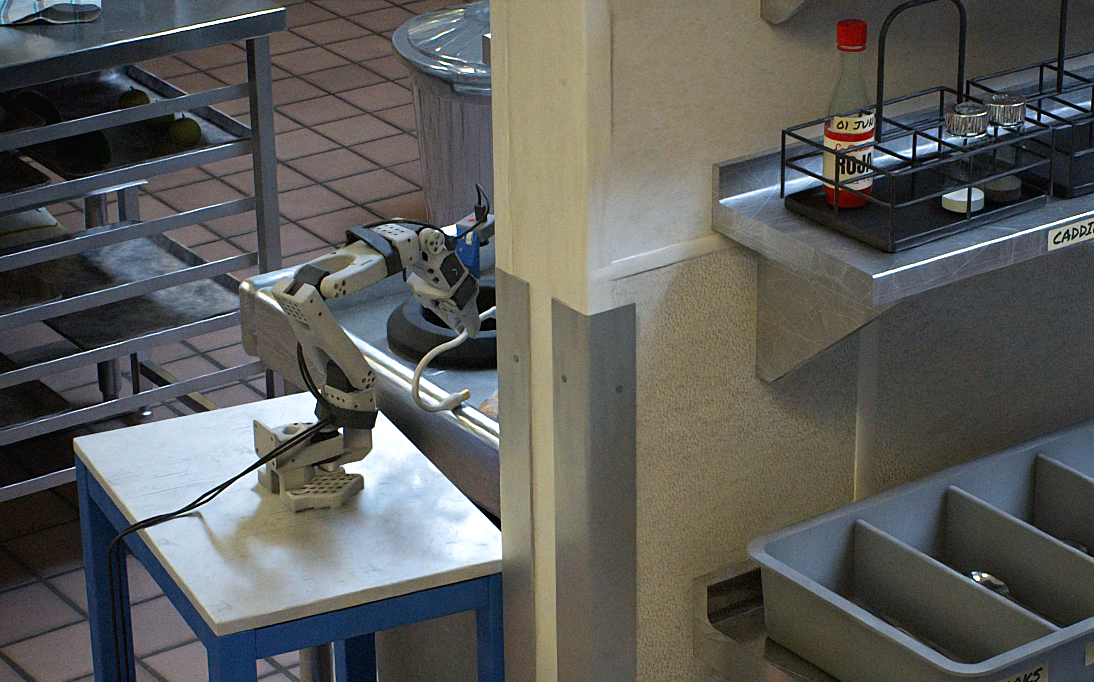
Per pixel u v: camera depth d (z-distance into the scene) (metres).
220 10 4.750
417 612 3.051
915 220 2.805
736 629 2.980
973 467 3.088
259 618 2.967
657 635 3.016
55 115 4.937
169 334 4.881
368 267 3.124
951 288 3.095
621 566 2.950
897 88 2.954
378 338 3.649
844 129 2.787
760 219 2.814
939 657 2.740
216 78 7.167
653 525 2.961
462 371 3.564
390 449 3.295
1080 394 3.272
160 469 3.250
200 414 3.374
